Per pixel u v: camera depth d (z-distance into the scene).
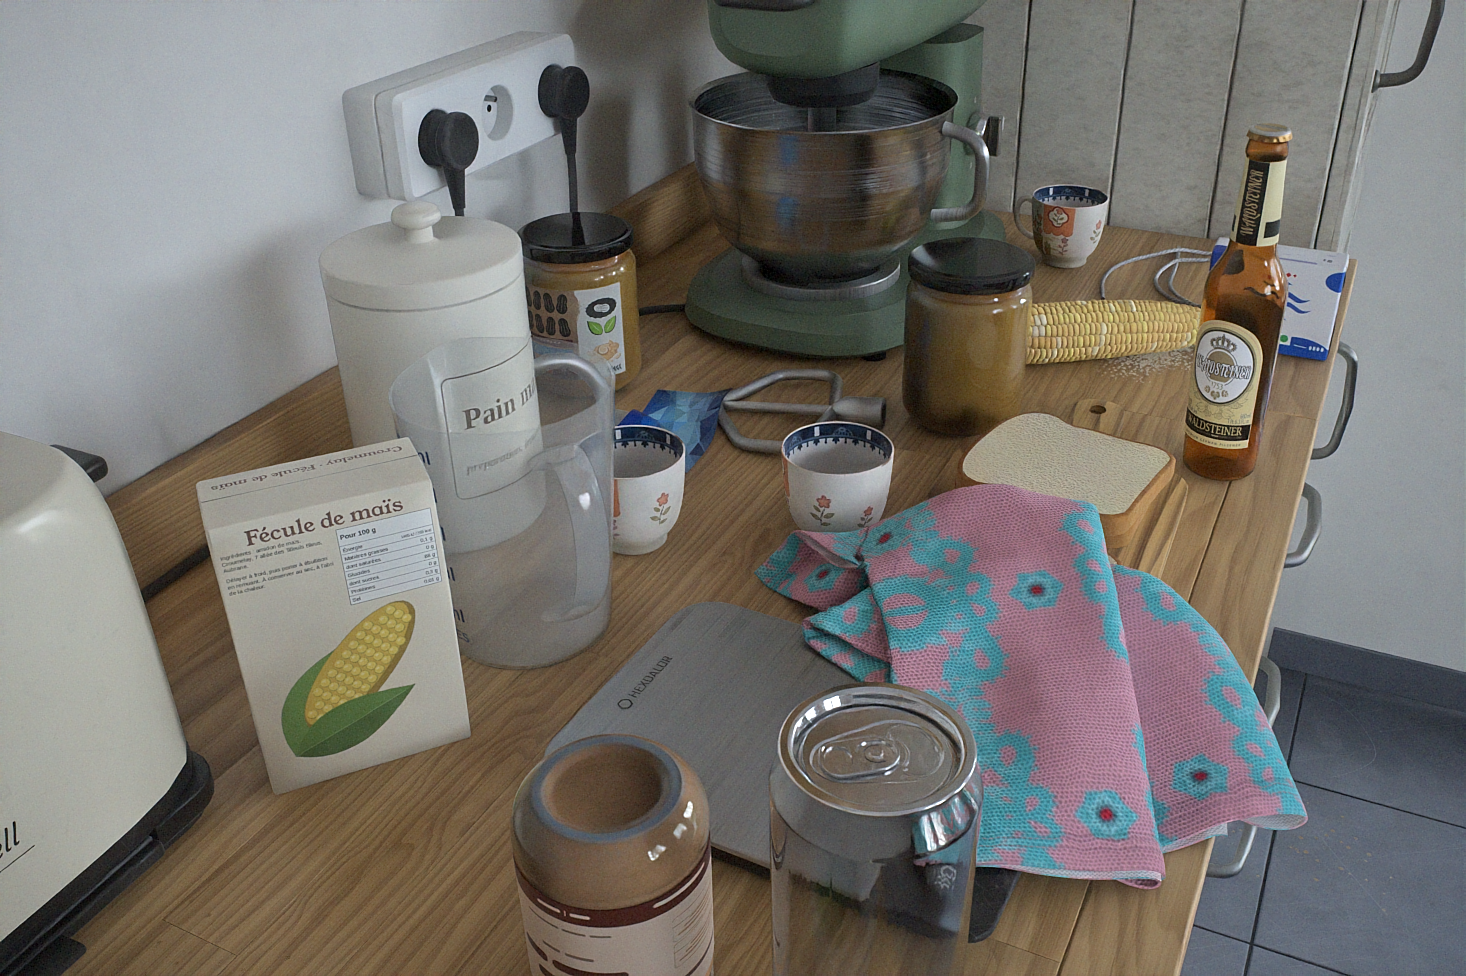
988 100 1.305
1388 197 1.757
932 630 0.671
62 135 0.694
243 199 0.814
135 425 0.776
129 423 0.772
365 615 0.606
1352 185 1.279
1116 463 0.813
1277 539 0.808
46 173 0.690
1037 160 1.310
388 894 0.577
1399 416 1.881
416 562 0.605
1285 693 2.083
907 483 0.877
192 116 0.766
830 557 0.751
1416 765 1.934
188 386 0.806
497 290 0.756
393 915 0.567
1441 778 1.909
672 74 1.254
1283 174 0.777
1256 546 0.802
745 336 1.044
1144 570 0.757
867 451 0.821
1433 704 2.049
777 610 0.755
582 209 1.162
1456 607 1.970
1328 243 1.231
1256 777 0.610
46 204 0.694
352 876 0.587
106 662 0.541
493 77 0.937
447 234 0.787
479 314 0.749
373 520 0.587
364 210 0.914
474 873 0.587
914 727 0.413
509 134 0.968
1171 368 1.020
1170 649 0.669
